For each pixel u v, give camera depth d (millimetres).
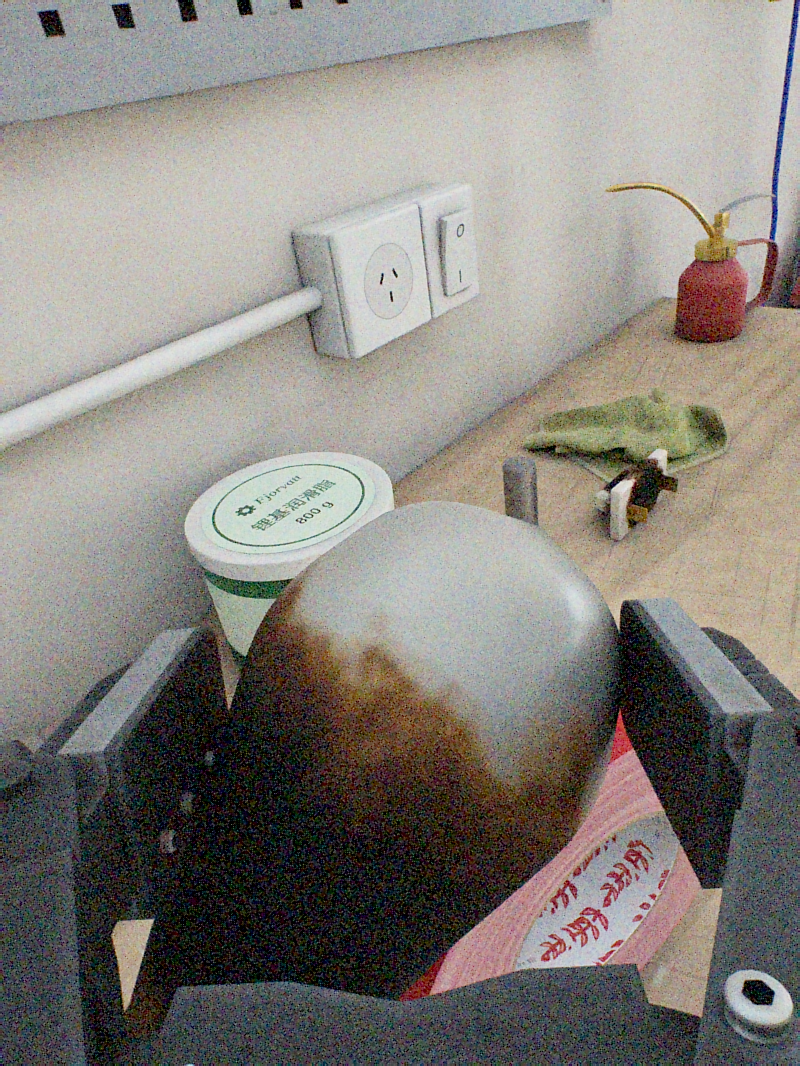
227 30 405
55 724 460
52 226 384
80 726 84
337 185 516
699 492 580
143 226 421
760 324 844
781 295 1355
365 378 592
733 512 553
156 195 421
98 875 76
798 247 1351
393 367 614
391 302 528
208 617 528
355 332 511
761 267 1229
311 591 102
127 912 85
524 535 104
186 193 434
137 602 489
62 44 346
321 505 437
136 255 422
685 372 764
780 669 423
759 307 887
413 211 520
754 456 614
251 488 465
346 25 461
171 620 514
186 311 456
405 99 541
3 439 377
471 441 698
